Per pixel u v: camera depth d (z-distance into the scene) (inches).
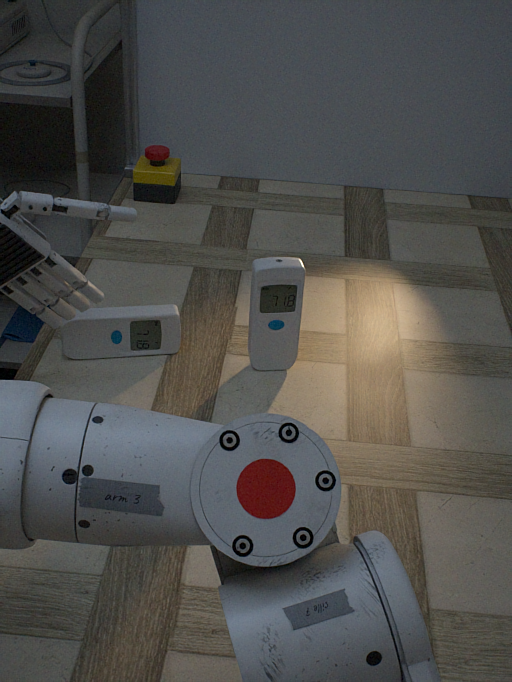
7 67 70.46
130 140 58.25
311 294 46.55
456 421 37.79
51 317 37.55
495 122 56.17
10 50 74.79
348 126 57.12
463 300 46.80
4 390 17.72
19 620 27.87
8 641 27.19
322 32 54.03
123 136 87.93
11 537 17.33
